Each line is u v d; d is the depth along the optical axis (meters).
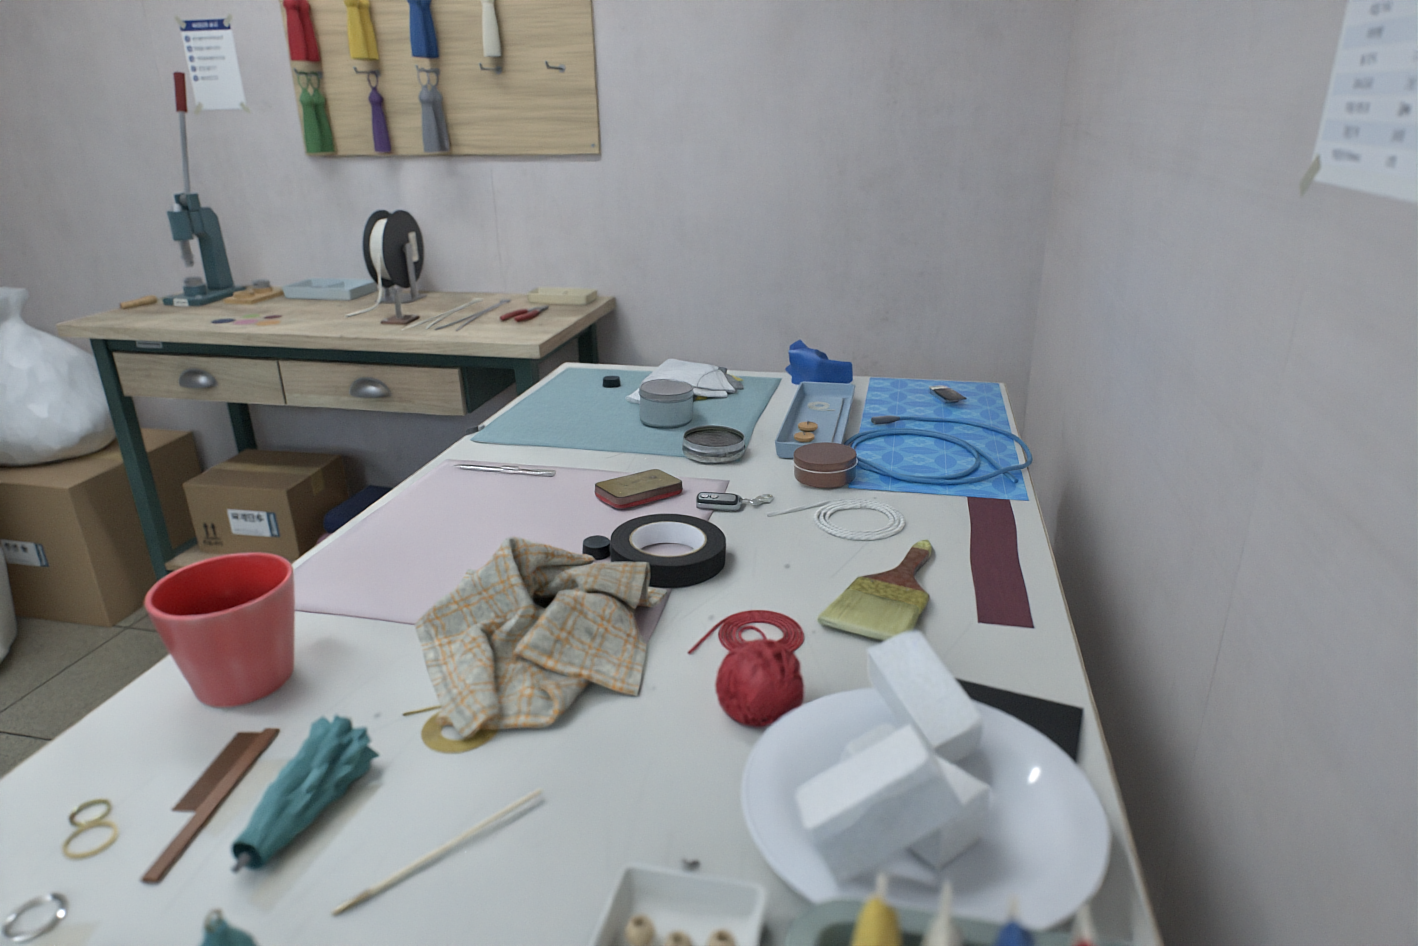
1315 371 0.650
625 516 1.067
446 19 2.132
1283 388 0.703
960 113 1.975
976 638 0.818
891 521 1.036
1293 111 0.721
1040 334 2.022
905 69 1.967
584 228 2.259
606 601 0.803
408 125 2.248
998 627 0.834
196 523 2.383
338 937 0.535
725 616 0.860
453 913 0.549
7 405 2.371
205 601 0.777
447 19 2.132
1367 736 0.547
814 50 1.993
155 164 2.458
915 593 0.866
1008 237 2.047
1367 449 0.570
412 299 2.268
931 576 0.925
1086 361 1.483
